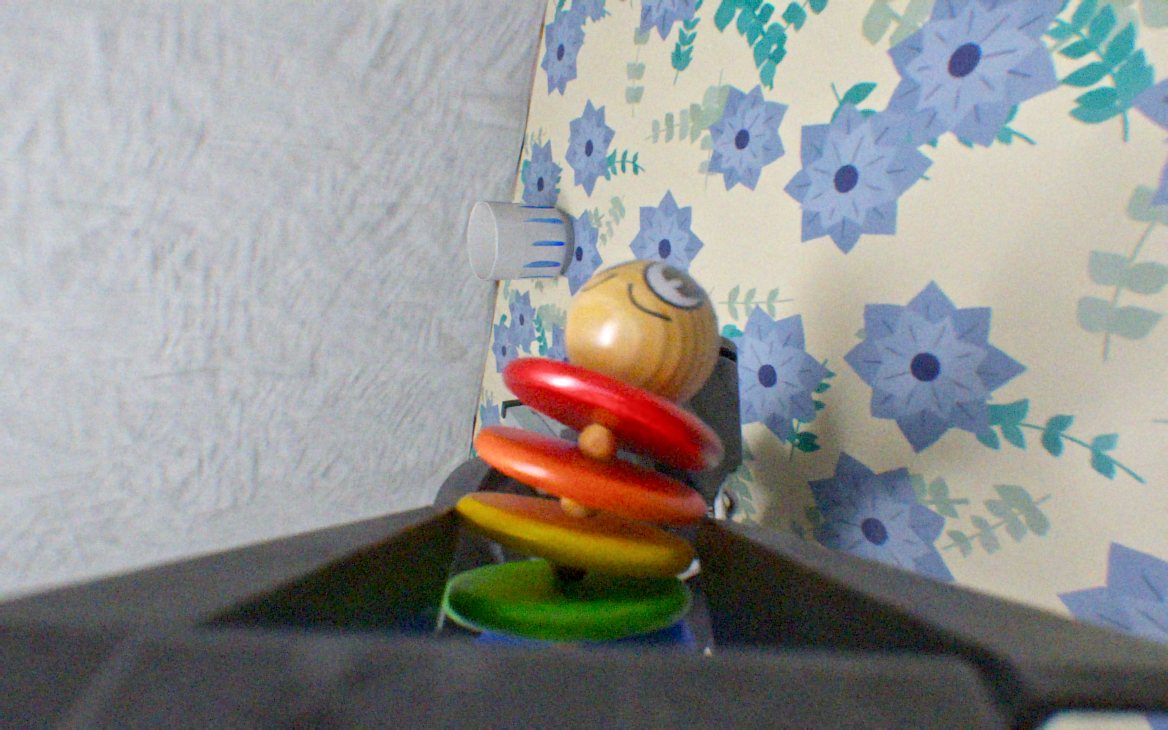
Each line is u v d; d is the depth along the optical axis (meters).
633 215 0.504
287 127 0.552
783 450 0.386
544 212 0.578
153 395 0.634
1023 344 0.263
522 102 0.651
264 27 0.504
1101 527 0.244
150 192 0.527
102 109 0.480
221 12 0.485
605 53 0.518
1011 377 0.268
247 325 0.641
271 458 0.761
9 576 0.680
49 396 0.584
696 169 0.432
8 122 0.458
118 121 0.490
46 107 0.463
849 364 0.338
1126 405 0.234
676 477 0.244
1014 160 0.259
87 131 0.485
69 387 0.587
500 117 0.645
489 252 0.619
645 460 0.220
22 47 0.436
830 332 0.347
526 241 0.558
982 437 0.281
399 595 0.089
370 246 0.658
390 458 0.858
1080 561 0.252
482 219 0.602
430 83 0.594
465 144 0.644
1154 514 0.229
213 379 0.656
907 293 0.306
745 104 0.387
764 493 0.404
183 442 0.688
